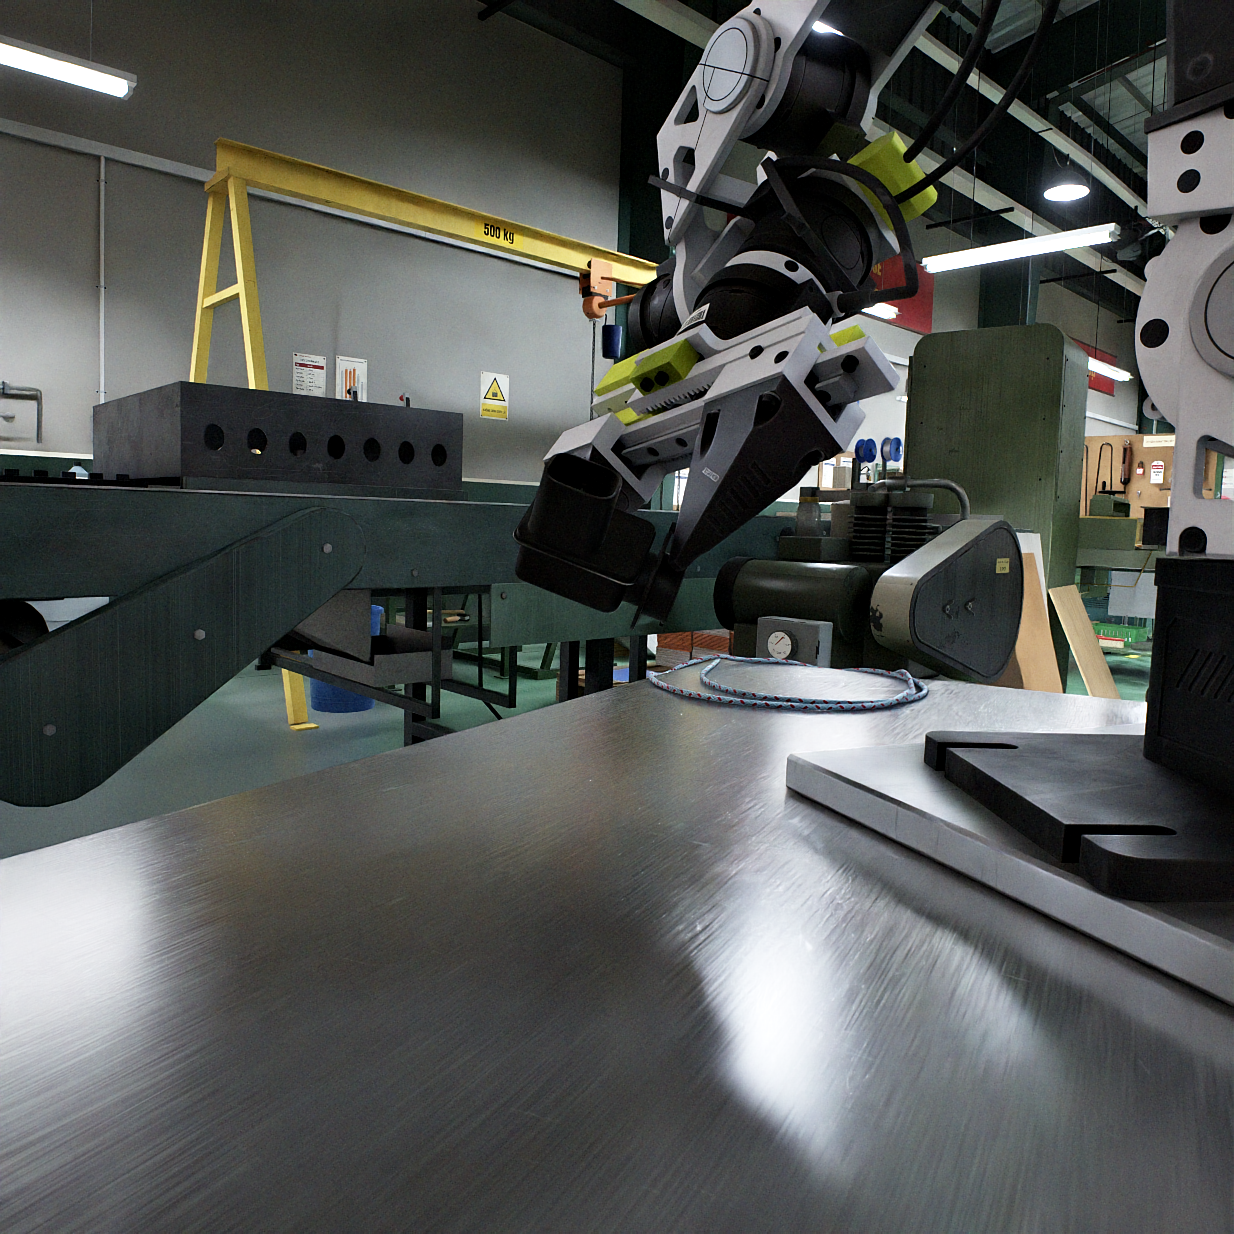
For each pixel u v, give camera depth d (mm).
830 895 237
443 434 2016
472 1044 164
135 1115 140
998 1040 170
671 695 508
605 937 209
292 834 269
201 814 283
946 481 2375
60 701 1363
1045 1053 166
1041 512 3857
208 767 3186
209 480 1661
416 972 190
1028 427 3870
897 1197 129
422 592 2830
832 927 218
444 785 324
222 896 223
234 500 1568
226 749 3435
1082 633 4029
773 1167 135
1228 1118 147
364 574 1745
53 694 1356
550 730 414
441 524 1850
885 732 432
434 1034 167
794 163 427
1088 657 3959
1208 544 263
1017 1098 152
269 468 1763
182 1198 123
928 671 2379
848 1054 165
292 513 1639
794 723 446
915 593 1872
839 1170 134
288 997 178
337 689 4123
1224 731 260
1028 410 3866
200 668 1500
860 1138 142
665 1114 146
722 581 2154
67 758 1376
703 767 360
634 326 510
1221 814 237
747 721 447
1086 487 6548
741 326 389
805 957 202
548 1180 130
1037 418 3846
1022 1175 134
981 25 354
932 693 540
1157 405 280
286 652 2500
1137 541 4171
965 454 4034
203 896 223
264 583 1560
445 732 2722
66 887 224
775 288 397
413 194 4877
